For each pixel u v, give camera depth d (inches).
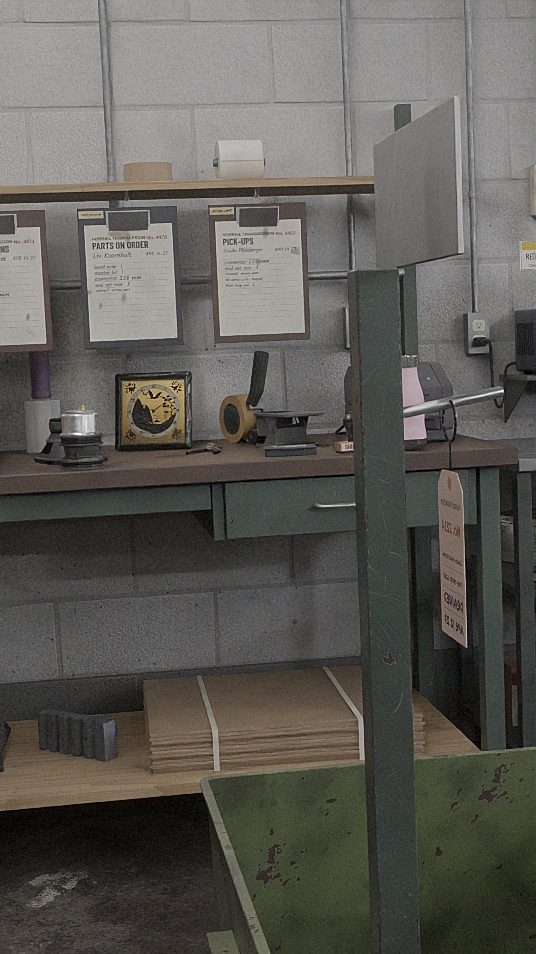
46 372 129.74
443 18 137.51
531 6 138.70
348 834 67.66
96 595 137.95
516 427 142.82
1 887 116.51
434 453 113.57
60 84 132.44
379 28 136.59
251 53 134.93
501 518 136.80
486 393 37.72
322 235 137.75
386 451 36.98
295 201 137.01
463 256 140.17
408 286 137.54
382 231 38.14
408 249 35.52
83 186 123.29
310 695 126.74
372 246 138.62
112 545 137.57
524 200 140.57
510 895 69.13
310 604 141.27
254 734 117.22
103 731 120.52
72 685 138.37
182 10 133.53
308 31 135.52
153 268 124.23
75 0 131.89
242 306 125.79
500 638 117.20
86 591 137.64
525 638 122.84
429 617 139.13
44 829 130.00
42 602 137.19
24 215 122.06
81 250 123.12
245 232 125.17
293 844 67.27
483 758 68.48
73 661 138.12
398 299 36.63
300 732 117.67
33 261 122.55
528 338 136.25
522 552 122.00
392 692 37.67
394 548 37.28
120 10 132.62
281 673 135.43
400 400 36.90
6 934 107.16
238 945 57.22
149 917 109.18
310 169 136.90
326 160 137.06
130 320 124.36
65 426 110.60
